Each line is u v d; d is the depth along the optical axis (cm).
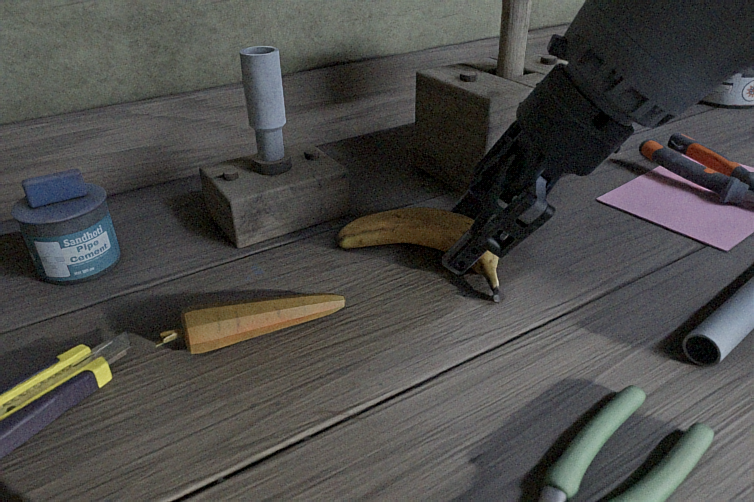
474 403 37.1
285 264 51.1
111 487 32.4
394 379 39.0
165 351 41.8
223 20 63.3
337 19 70.2
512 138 50.8
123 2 57.6
